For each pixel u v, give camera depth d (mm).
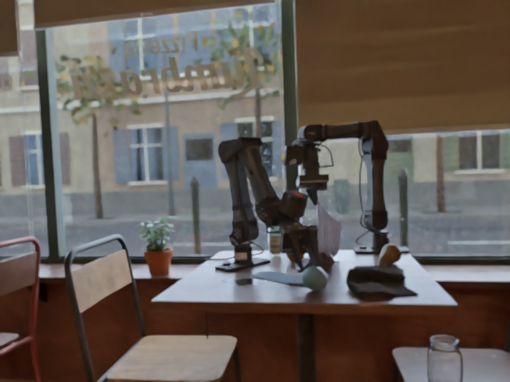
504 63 1737
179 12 1963
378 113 1838
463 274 1731
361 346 1883
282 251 1219
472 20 1752
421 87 1800
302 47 1881
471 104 1769
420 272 1279
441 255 1937
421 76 1798
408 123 1818
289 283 1185
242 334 1980
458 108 1779
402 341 1850
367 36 1830
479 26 1749
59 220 2277
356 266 1334
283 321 1941
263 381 1974
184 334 2032
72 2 2066
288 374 1951
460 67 1768
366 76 1838
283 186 1896
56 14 2085
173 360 1444
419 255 1956
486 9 1741
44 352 2177
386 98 1828
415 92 1806
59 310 2148
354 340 1887
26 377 2205
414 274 1258
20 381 2209
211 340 1609
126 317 2082
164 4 1983
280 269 1388
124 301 2079
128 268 1691
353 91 1851
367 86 1839
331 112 1873
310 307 1018
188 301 1070
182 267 2063
